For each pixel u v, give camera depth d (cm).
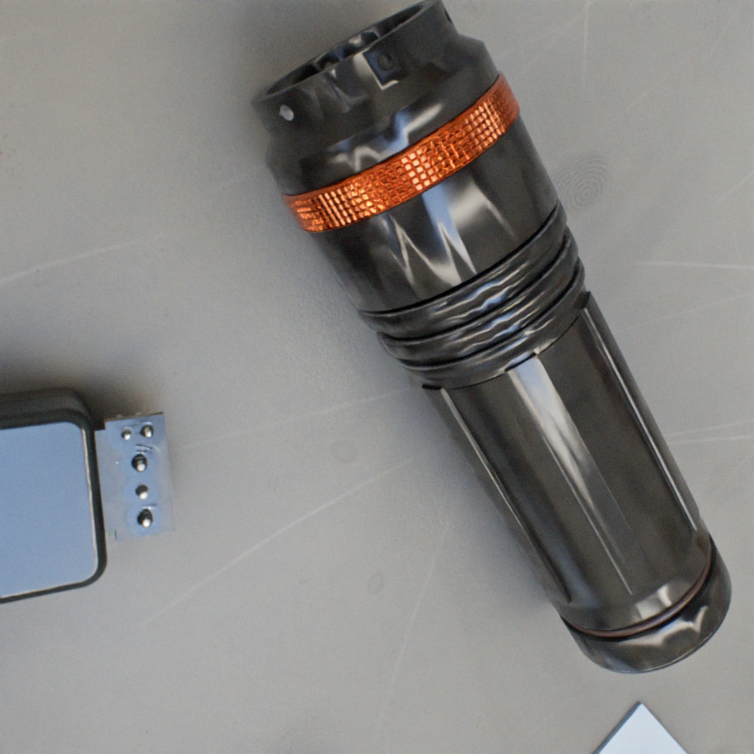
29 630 13.2
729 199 17.5
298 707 15.2
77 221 12.7
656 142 16.6
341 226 11.7
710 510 18.4
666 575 14.4
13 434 11.3
